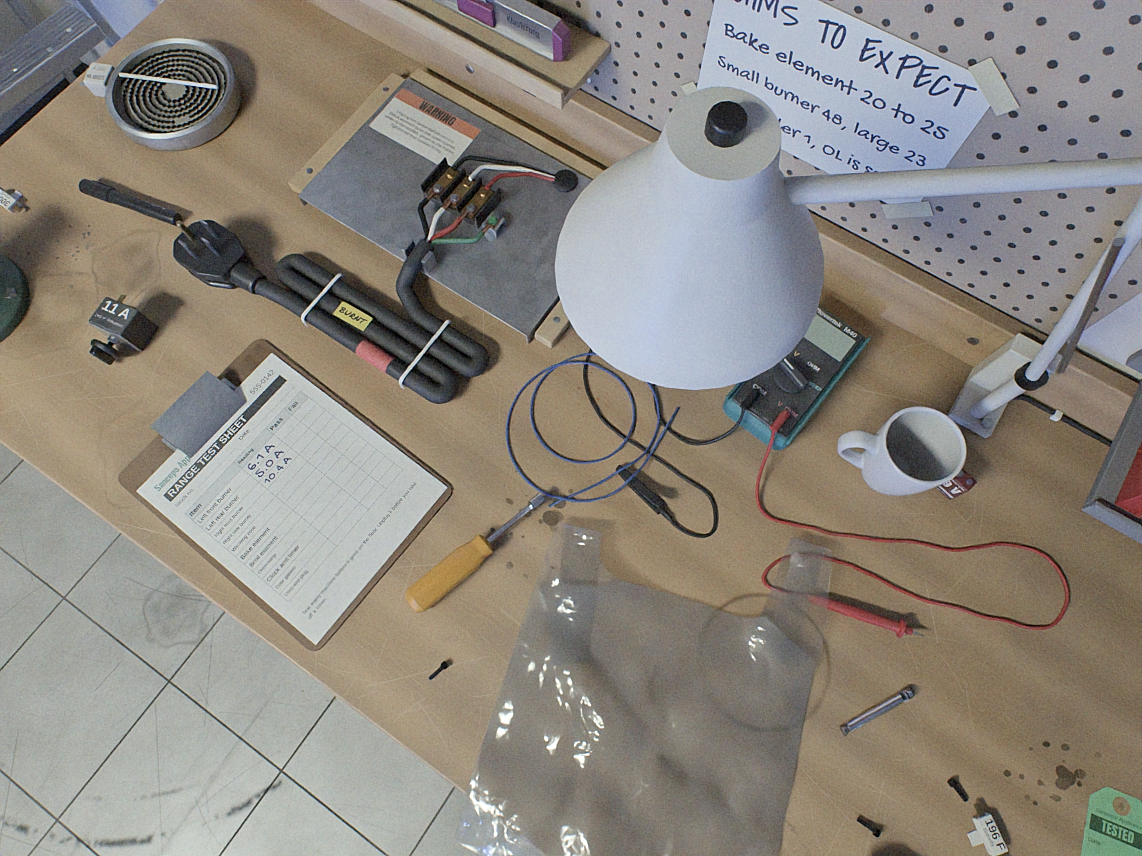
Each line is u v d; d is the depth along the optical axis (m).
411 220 0.912
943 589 0.786
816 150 0.745
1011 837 0.711
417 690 0.755
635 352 0.394
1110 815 0.716
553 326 0.870
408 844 1.508
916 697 0.751
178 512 0.811
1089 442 0.839
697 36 0.715
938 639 0.770
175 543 0.804
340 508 0.811
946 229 0.734
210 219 0.938
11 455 1.779
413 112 0.965
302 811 1.528
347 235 0.930
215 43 1.030
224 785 1.545
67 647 1.635
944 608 0.780
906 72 0.619
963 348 0.850
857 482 0.824
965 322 0.813
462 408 0.854
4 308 0.878
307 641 0.768
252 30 1.038
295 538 0.801
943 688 0.754
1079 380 0.786
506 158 0.942
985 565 0.794
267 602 0.779
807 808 0.719
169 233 0.931
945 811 0.718
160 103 0.974
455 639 0.771
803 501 0.817
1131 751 0.735
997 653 0.765
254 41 1.031
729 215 0.335
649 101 0.828
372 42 1.030
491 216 0.889
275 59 1.021
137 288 0.906
